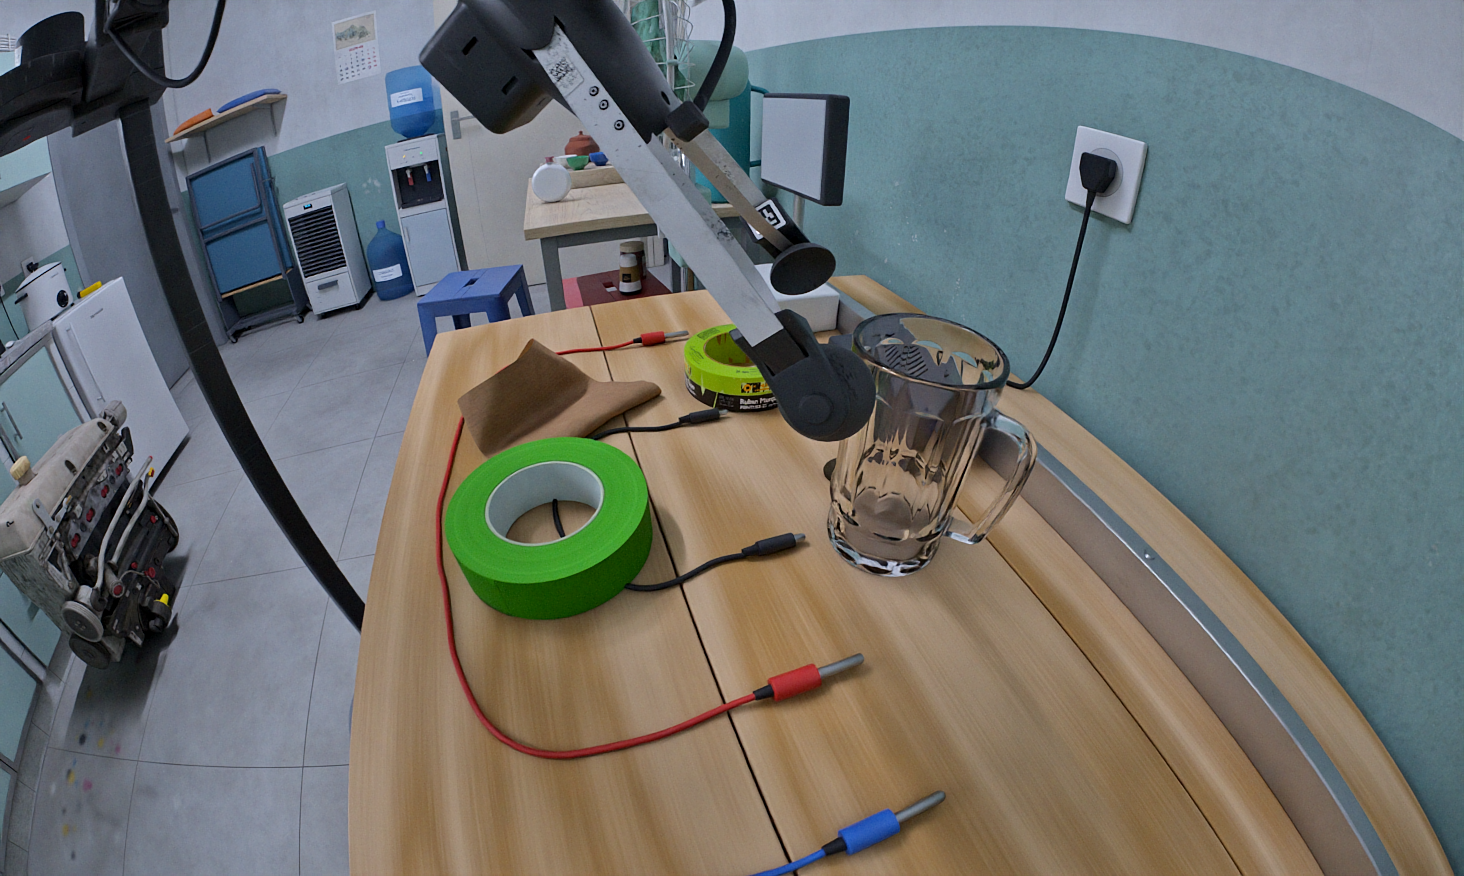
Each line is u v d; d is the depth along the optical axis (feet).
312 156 7.386
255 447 1.580
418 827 0.598
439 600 0.984
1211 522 1.129
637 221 3.277
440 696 0.805
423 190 8.147
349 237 8.118
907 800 0.673
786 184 1.828
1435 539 0.396
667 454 1.397
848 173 2.682
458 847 0.585
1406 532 0.489
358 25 6.267
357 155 7.802
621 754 0.751
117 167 4.252
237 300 8.185
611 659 0.901
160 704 2.237
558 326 2.082
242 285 7.570
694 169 2.632
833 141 1.505
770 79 3.218
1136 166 1.119
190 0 4.012
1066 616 0.936
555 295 3.483
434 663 0.860
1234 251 0.913
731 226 3.609
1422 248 0.361
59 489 1.810
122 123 0.690
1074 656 0.855
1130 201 1.184
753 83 3.484
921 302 2.382
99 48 0.330
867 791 0.693
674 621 0.975
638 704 0.829
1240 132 0.765
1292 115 0.594
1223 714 0.649
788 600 1.016
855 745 0.762
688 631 0.957
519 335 2.023
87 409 3.081
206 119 5.334
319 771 2.291
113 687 2.141
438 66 0.484
